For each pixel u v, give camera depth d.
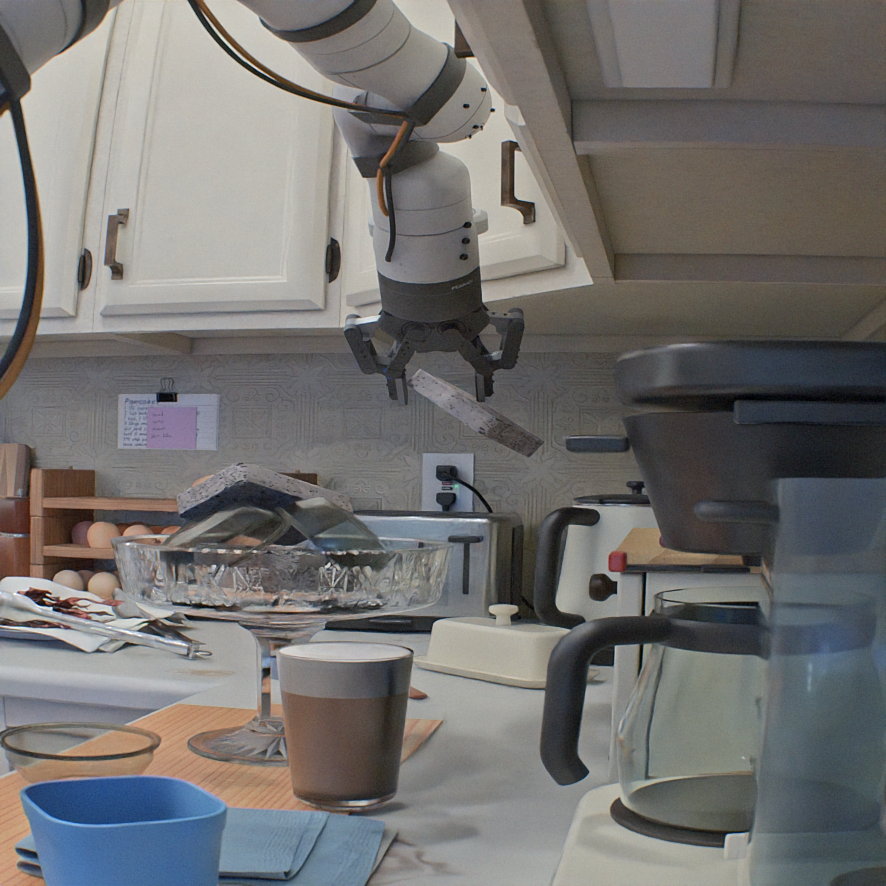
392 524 1.507
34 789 0.398
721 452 0.511
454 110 0.760
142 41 1.474
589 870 0.469
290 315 1.444
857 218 0.876
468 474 1.706
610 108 0.611
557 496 1.691
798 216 0.882
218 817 0.379
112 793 0.418
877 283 1.029
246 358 1.770
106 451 1.800
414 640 1.446
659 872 0.463
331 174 1.444
